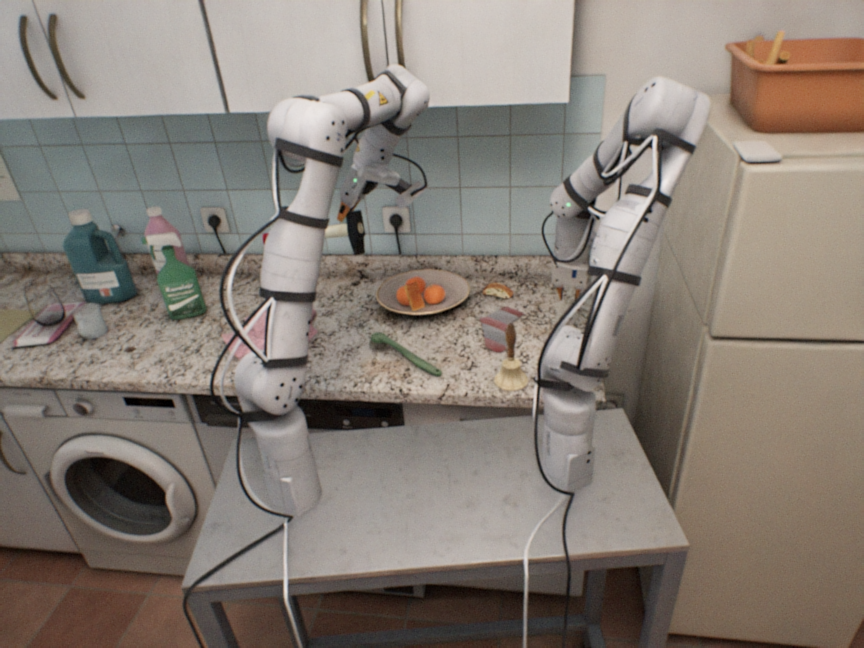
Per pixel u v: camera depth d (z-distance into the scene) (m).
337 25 1.320
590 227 1.289
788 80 1.157
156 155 1.909
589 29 1.558
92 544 2.092
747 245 1.149
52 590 2.121
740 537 1.560
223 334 1.705
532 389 1.441
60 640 1.959
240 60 1.388
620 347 2.050
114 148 1.917
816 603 1.652
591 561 1.068
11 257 2.177
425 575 1.064
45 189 2.031
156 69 1.426
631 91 1.622
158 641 1.935
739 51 1.305
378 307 1.825
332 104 1.018
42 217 2.092
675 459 1.541
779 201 1.098
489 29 1.283
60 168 1.981
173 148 1.889
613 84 1.619
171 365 1.621
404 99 1.160
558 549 1.063
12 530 2.113
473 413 1.542
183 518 1.864
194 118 1.828
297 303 0.978
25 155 1.974
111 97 1.478
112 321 1.847
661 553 1.067
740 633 1.766
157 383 1.558
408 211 1.882
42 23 1.407
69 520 2.035
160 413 1.695
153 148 1.898
